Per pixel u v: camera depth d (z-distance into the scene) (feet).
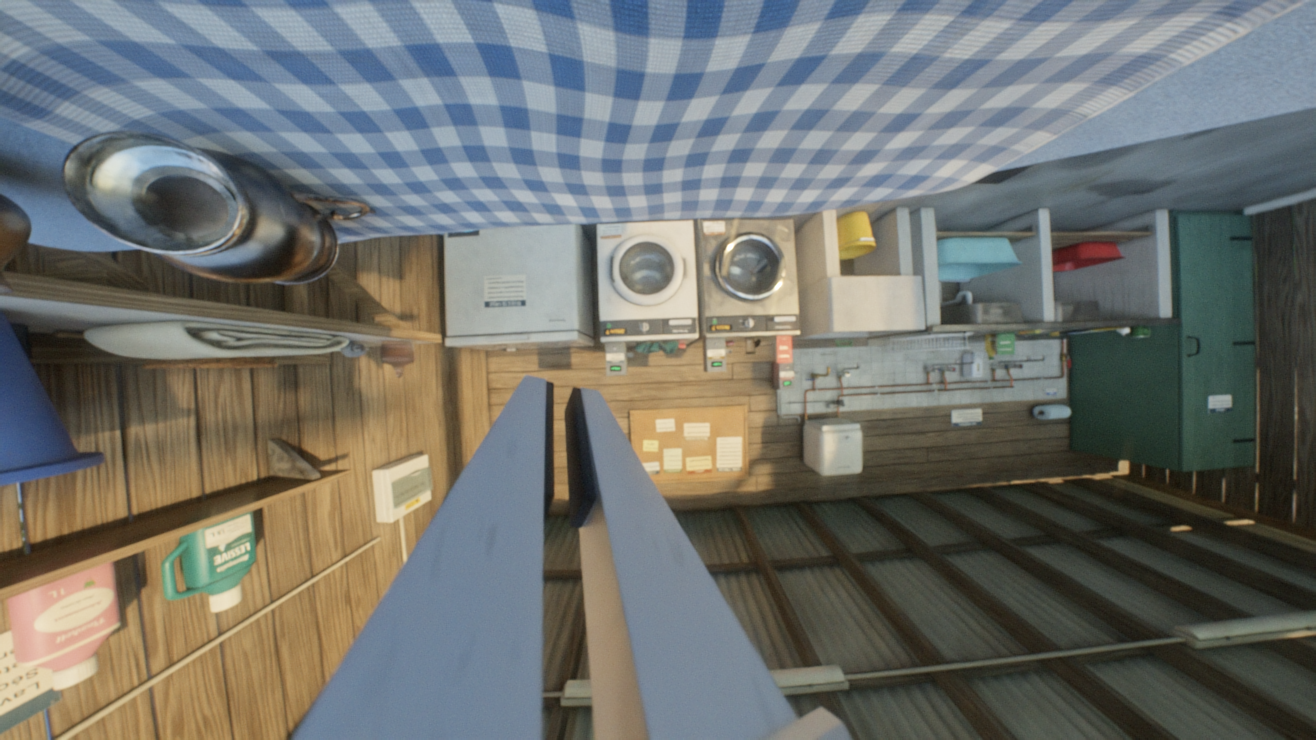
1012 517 7.307
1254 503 6.011
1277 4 0.328
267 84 0.400
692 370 7.773
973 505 8.009
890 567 6.111
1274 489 5.784
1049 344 7.804
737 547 7.114
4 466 1.144
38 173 0.526
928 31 0.372
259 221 0.512
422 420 5.374
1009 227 6.507
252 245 0.514
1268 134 3.803
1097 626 4.542
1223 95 0.461
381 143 0.531
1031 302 6.183
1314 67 0.410
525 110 0.484
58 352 1.846
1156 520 6.782
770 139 0.576
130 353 1.717
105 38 0.325
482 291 5.648
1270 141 3.939
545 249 5.647
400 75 0.405
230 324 1.864
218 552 2.349
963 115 0.511
